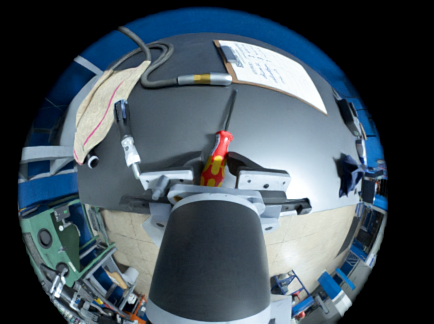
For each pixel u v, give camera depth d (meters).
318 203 0.144
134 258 1.241
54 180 0.391
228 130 0.132
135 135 0.138
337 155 0.111
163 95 0.121
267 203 0.066
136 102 0.123
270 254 1.100
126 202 0.077
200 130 0.134
